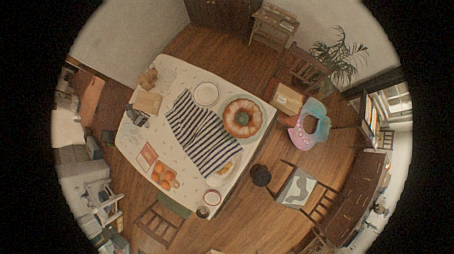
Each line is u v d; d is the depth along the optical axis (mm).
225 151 739
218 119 768
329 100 1559
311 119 1538
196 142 760
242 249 1414
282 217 1458
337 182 1487
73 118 1143
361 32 402
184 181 749
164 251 1371
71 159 650
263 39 1411
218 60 1570
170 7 992
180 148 761
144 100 691
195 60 1570
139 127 760
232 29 1329
